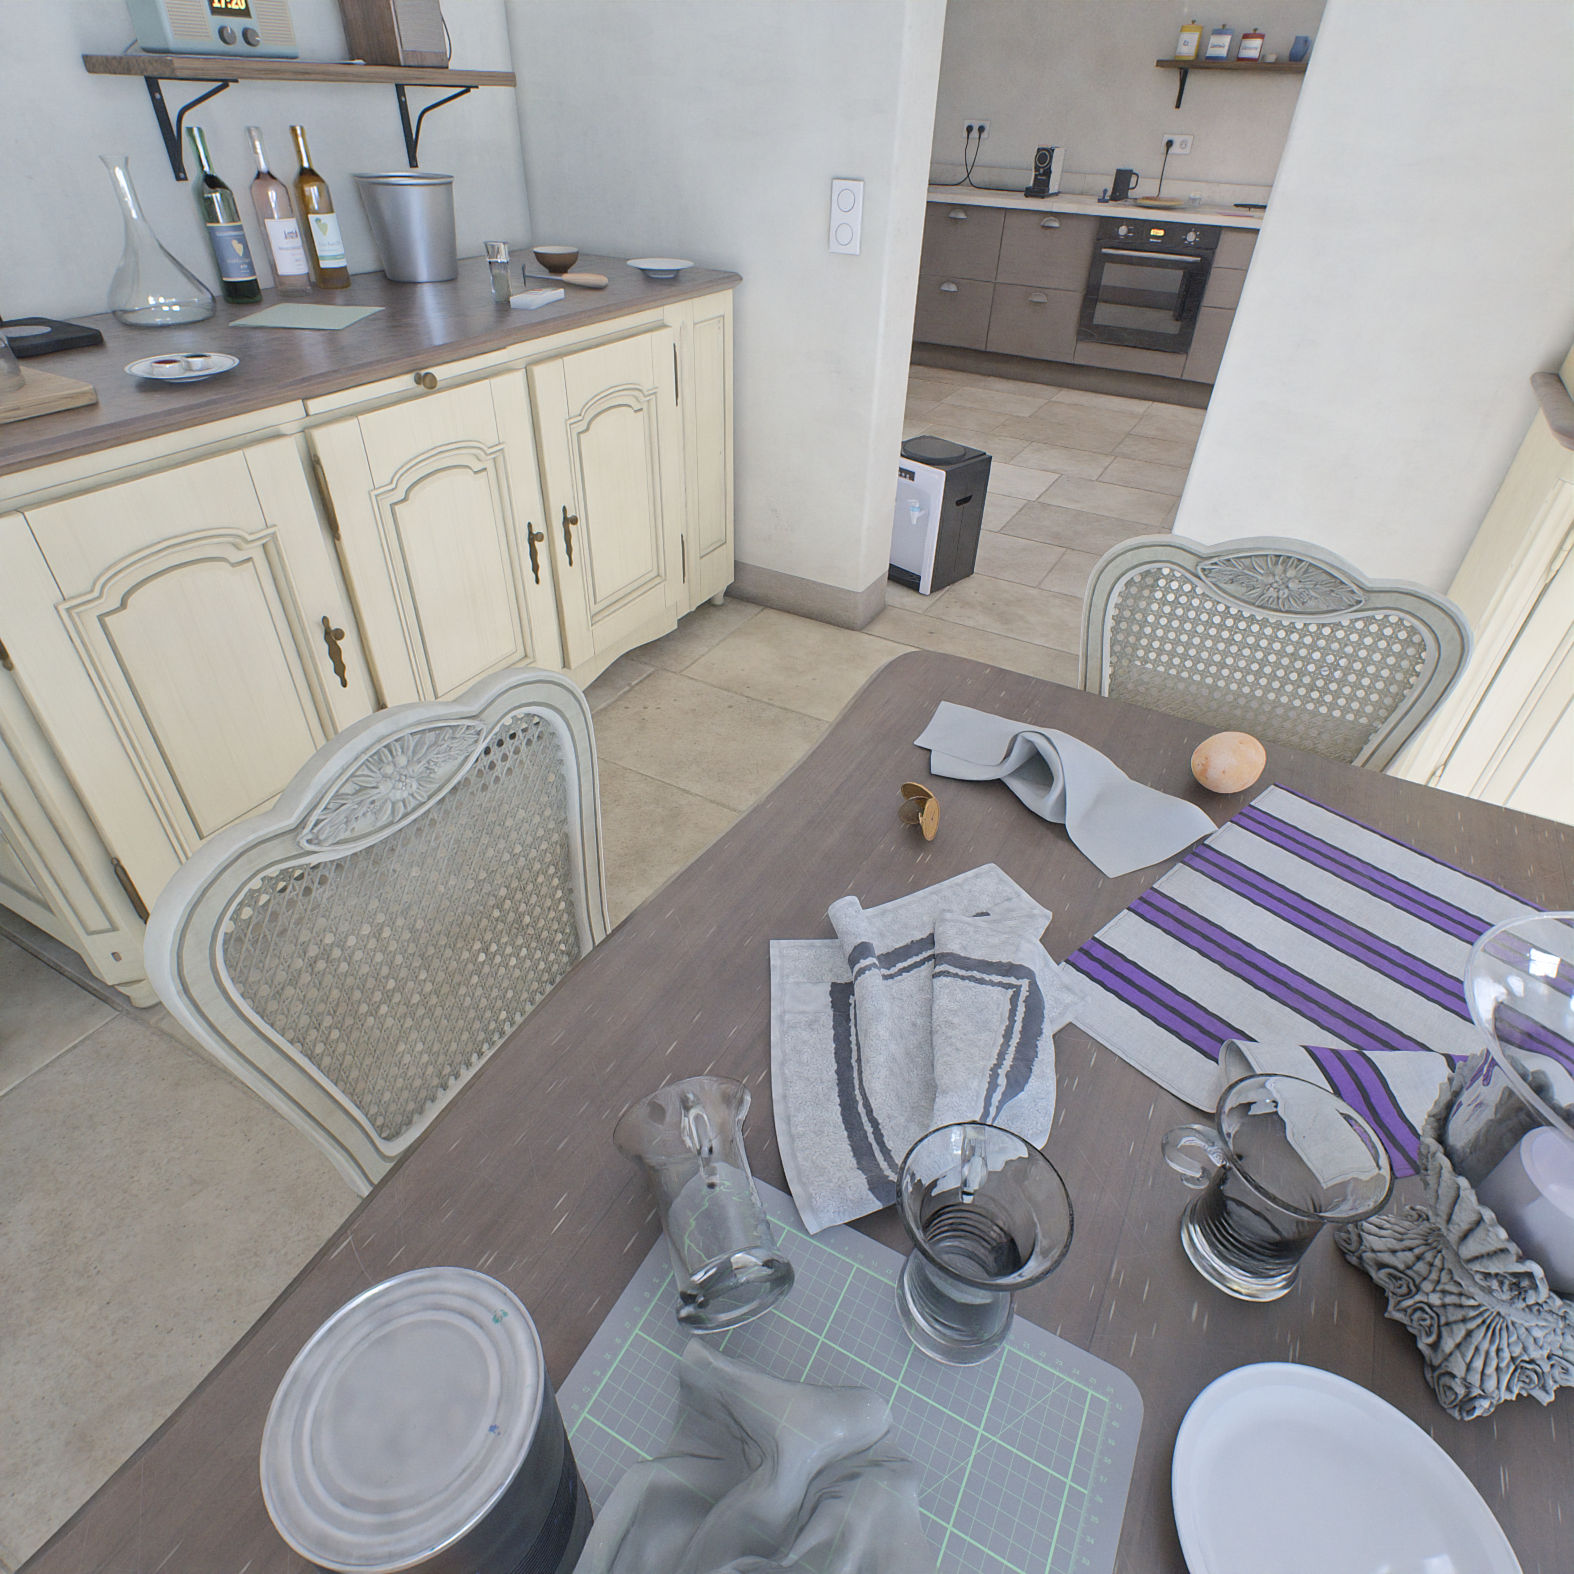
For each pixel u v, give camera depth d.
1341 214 1.829
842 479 2.654
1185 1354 0.558
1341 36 1.701
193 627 1.464
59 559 1.267
